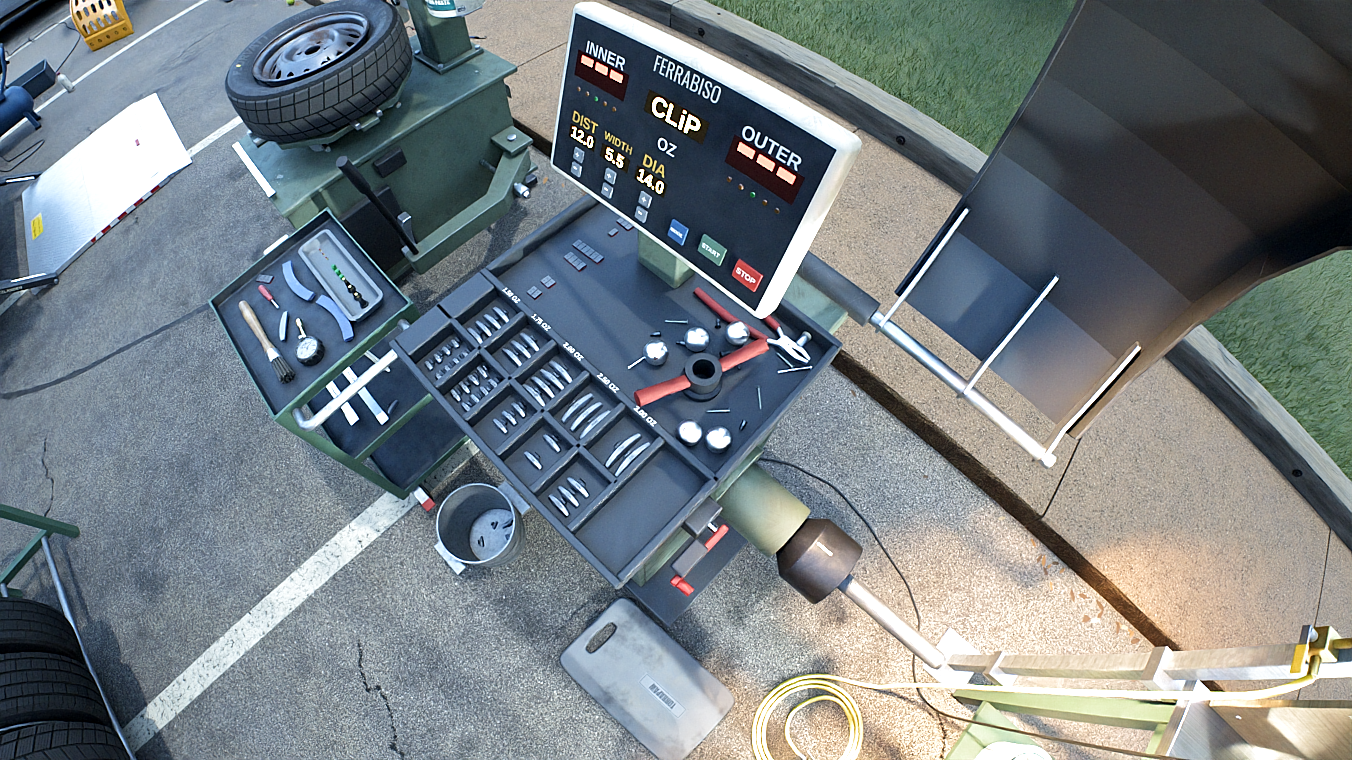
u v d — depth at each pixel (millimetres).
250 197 2195
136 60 2945
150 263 2019
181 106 2587
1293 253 471
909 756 1326
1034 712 1048
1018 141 775
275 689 1326
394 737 1304
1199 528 1528
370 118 1384
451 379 876
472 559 1445
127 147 2383
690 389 886
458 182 1853
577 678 1390
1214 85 444
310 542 1537
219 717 1262
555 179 2233
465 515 1520
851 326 1839
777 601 1531
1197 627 1368
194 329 1865
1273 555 1470
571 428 866
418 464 1540
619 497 827
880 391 1783
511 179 1773
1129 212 699
